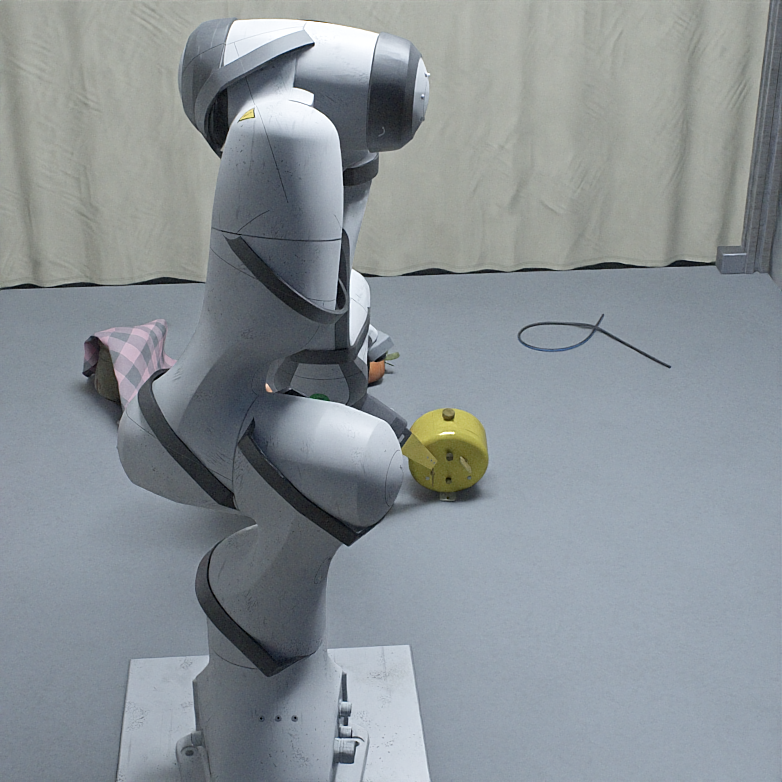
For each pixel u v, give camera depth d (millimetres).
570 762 1470
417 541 1806
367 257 2485
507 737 1502
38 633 1649
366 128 1287
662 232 2495
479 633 1649
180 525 1837
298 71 1270
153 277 2479
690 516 1854
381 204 2431
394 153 2391
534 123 2400
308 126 1217
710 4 2338
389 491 1260
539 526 1835
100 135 2339
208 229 2426
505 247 2484
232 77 1260
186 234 2437
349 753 1382
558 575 1745
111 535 1817
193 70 1283
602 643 1634
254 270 1220
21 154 2350
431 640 1639
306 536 1271
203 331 1260
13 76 2289
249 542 1341
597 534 1819
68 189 2389
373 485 1243
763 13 2349
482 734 1506
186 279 2532
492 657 1613
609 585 1728
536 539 1810
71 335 2295
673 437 2024
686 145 2443
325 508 1248
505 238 2477
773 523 1841
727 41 2359
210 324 1253
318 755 1353
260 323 1230
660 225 2488
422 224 2473
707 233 2514
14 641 1637
